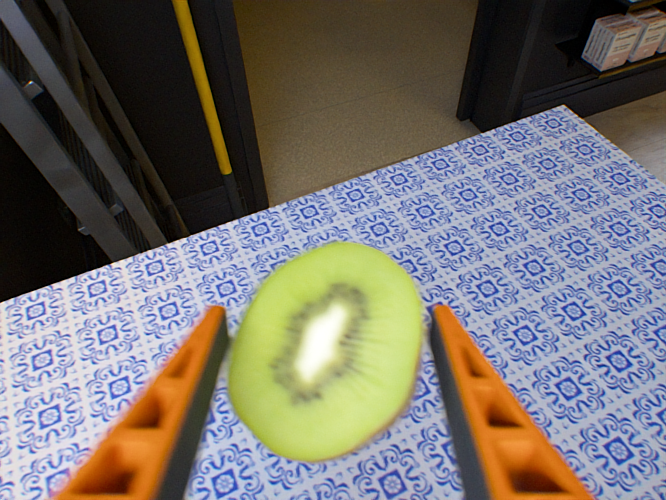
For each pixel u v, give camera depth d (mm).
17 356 459
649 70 2063
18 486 391
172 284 507
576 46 1717
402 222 555
